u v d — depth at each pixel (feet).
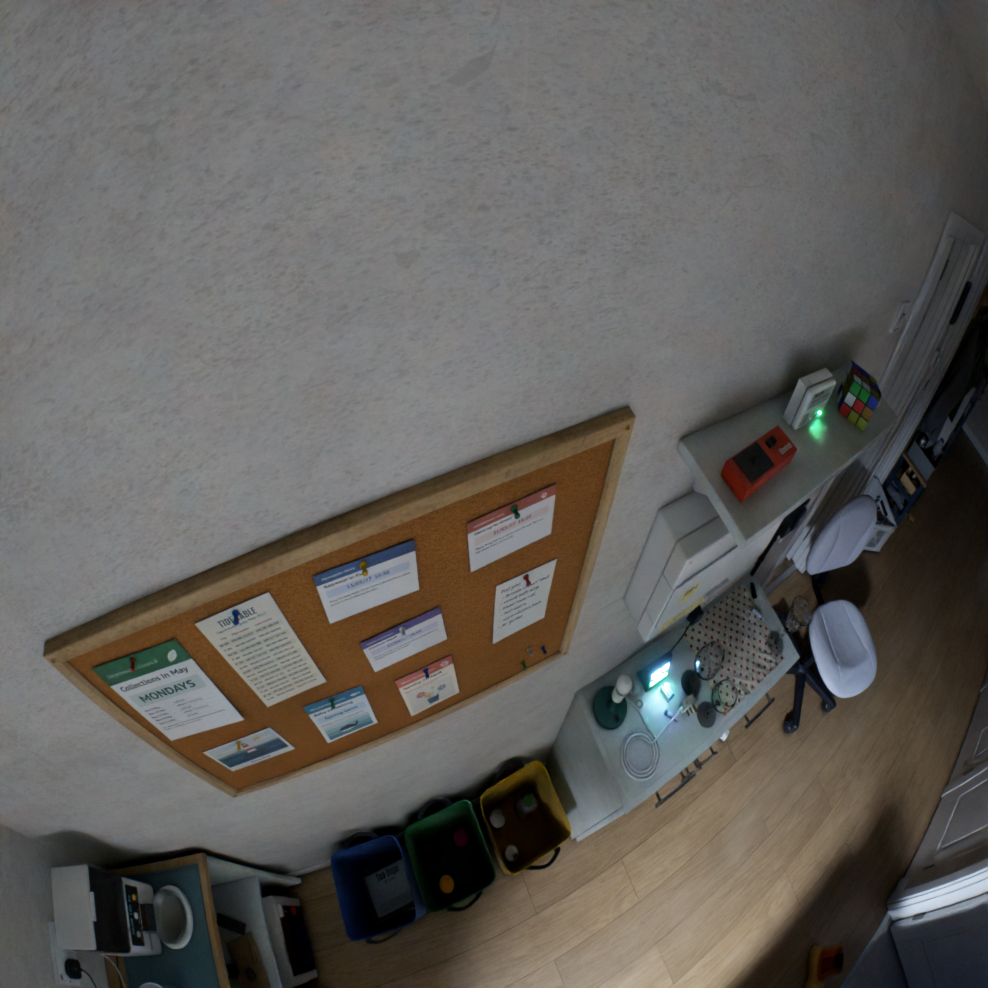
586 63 0.881
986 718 5.076
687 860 5.429
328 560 1.504
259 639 1.581
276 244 0.860
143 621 1.208
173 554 1.198
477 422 1.488
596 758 4.055
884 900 4.380
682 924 4.908
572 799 5.193
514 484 1.711
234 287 0.864
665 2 0.816
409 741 3.109
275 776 2.488
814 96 1.129
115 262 0.664
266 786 2.491
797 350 2.209
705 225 1.360
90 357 0.733
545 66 0.857
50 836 1.902
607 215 1.195
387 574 1.693
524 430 1.614
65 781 1.590
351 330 1.086
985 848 2.762
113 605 1.166
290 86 0.671
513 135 0.945
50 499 0.833
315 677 1.917
